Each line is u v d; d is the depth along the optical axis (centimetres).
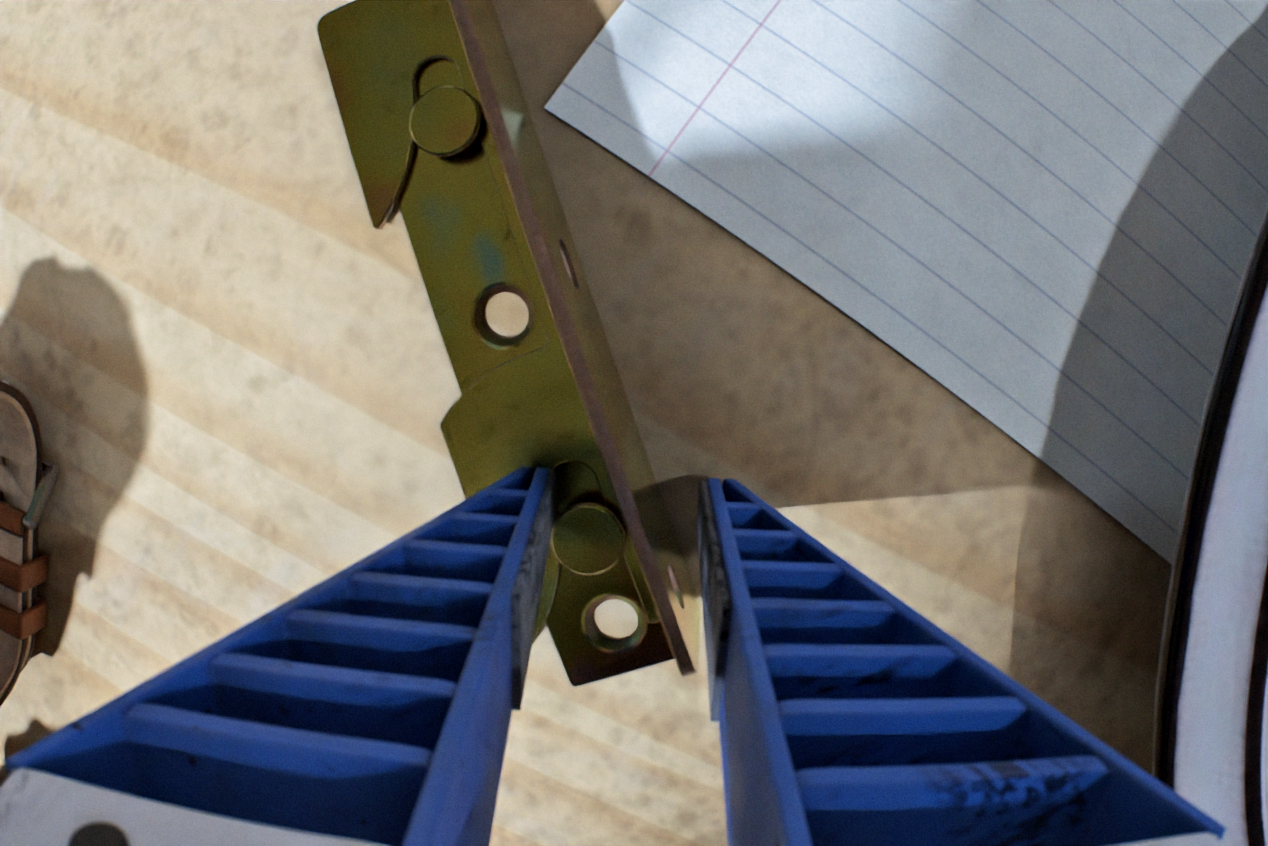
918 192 14.3
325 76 14.6
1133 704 15.1
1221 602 12.3
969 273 14.4
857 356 14.7
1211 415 11.9
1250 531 12.2
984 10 13.9
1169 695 12.3
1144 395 14.4
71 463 15.6
